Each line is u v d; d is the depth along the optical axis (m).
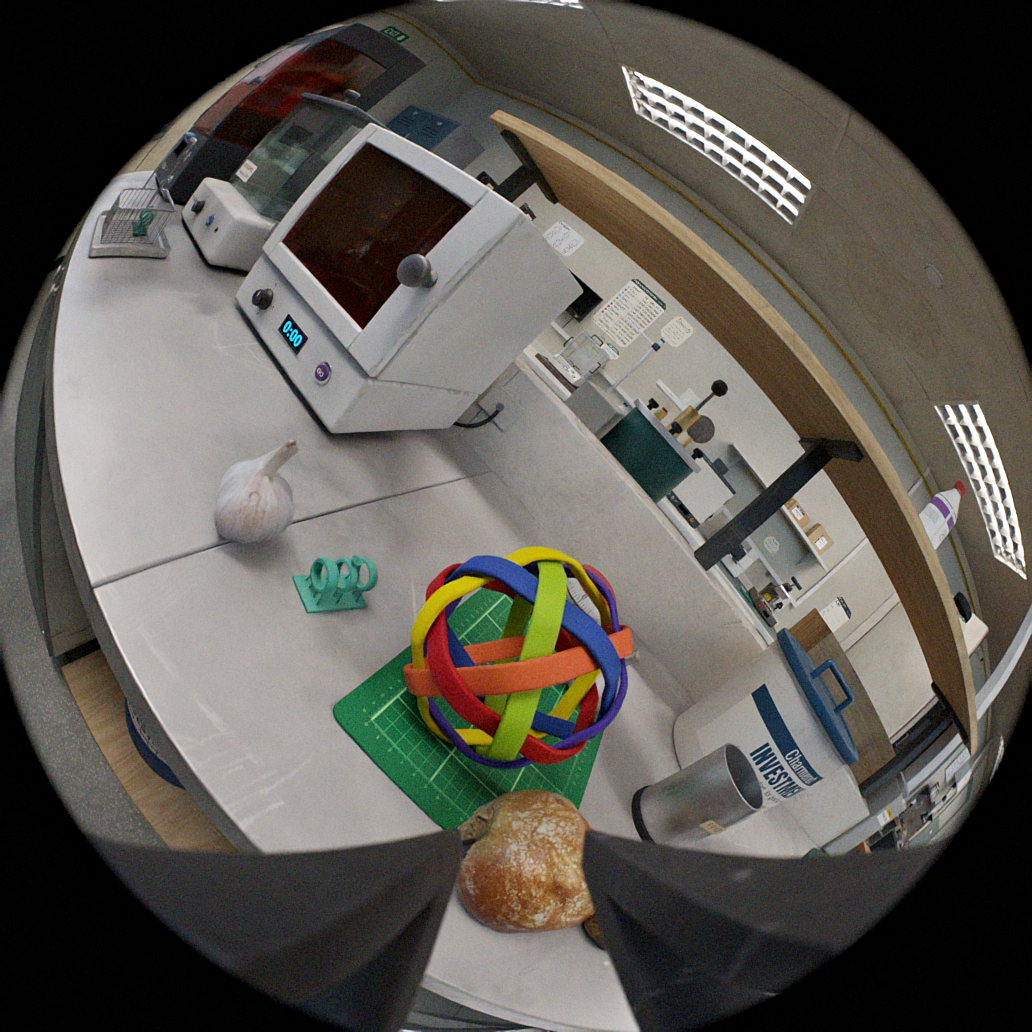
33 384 0.306
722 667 0.646
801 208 1.524
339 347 0.392
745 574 2.823
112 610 0.159
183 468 0.256
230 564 0.246
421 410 0.521
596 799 0.341
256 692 0.206
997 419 1.019
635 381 2.819
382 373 0.392
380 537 0.383
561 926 0.175
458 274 0.341
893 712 1.762
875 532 0.613
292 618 0.259
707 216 2.412
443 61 2.075
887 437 2.321
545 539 0.653
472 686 0.224
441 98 2.572
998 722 1.702
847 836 0.595
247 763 0.173
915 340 1.470
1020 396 0.665
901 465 2.314
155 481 0.229
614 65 1.358
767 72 0.614
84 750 0.492
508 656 0.344
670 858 0.050
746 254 2.397
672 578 0.647
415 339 0.382
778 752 0.402
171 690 0.165
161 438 0.251
